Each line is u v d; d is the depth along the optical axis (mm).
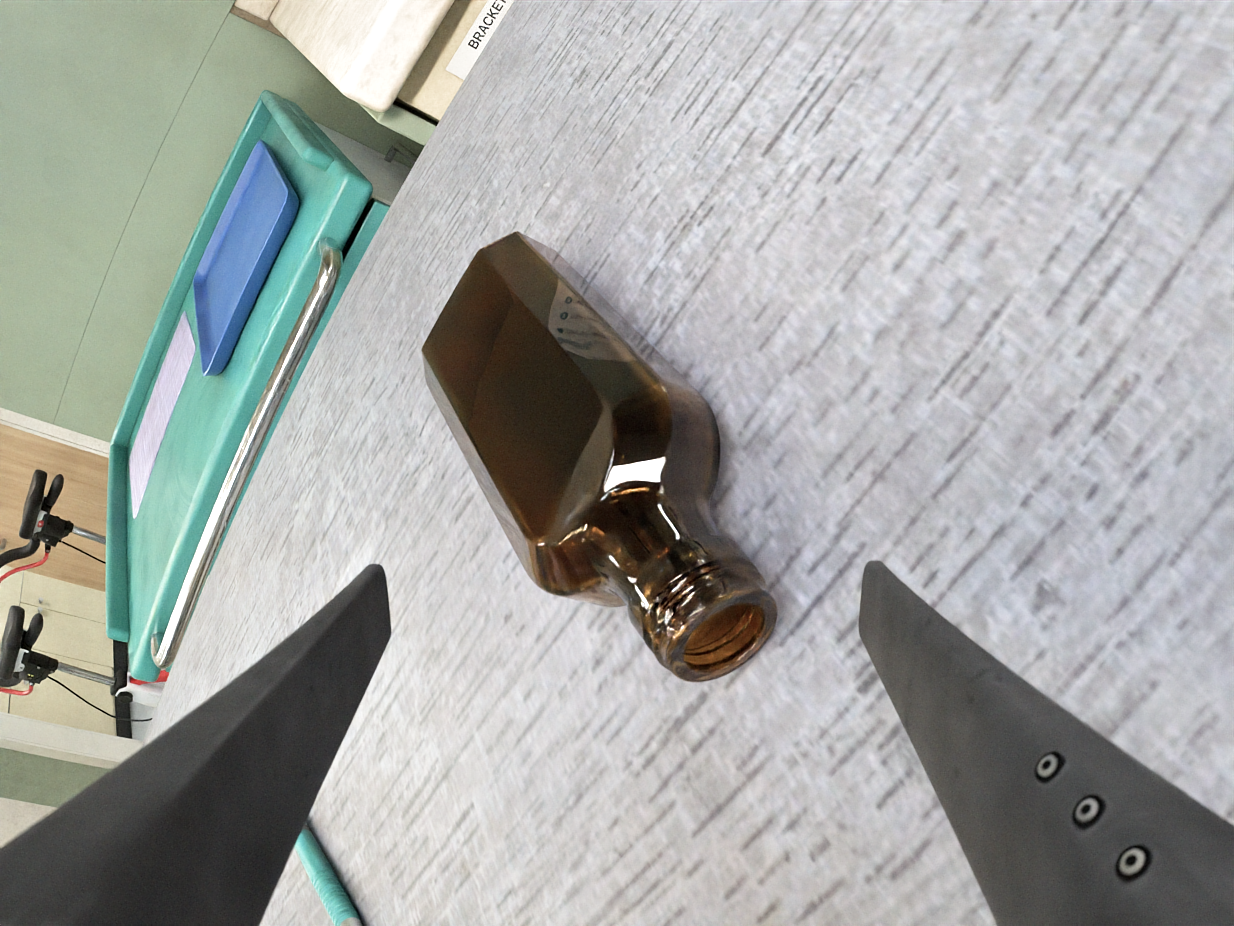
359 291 445
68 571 2627
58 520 1995
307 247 653
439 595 300
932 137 194
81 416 1118
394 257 422
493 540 284
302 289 665
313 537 401
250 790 90
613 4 332
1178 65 148
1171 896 58
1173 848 63
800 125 229
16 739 2911
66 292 1022
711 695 199
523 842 233
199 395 798
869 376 191
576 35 347
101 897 60
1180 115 146
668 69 287
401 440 356
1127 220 152
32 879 58
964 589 160
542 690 245
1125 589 136
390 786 292
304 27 717
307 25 708
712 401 226
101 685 4079
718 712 196
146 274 1066
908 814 154
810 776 173
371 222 675
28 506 1857
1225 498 126
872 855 157
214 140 1018
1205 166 140
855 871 158
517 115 365
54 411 1094
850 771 167
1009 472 159
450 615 291
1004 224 174
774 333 216
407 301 392
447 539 306
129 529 923
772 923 168
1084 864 70
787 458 202
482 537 289
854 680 172
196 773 81
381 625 150
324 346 463
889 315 191
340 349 442
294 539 419
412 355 371
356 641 135
